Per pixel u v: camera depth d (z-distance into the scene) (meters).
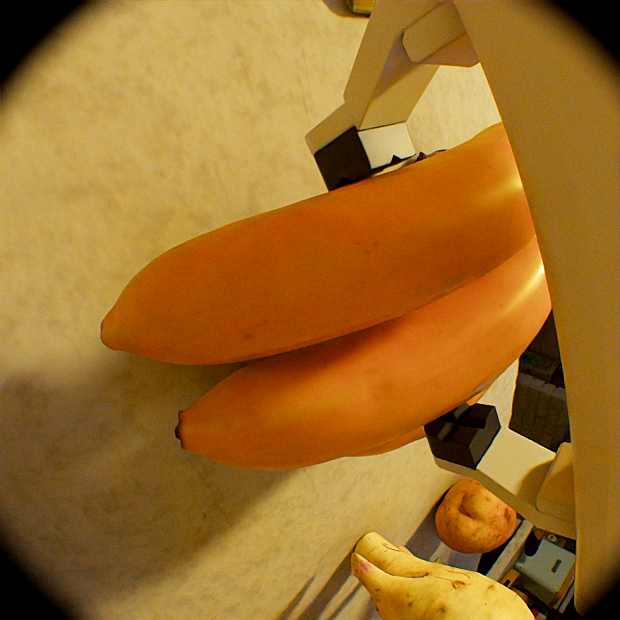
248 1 0.099
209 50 0.098
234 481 0.155
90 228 0.093
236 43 0.102
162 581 0.143
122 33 0.081
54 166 0.082
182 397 0.128
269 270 0.065
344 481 0.212
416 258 0.066
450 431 0.095
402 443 0.116
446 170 0.069
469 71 0.184
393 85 0.057
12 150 0.074
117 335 0.075
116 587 0.127
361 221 0.065
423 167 0.069
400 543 0.307
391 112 0.065
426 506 0.318
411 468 0.269
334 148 0.069
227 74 0.104
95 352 0.104
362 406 0.077
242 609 0.186
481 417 0.093
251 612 0.192
